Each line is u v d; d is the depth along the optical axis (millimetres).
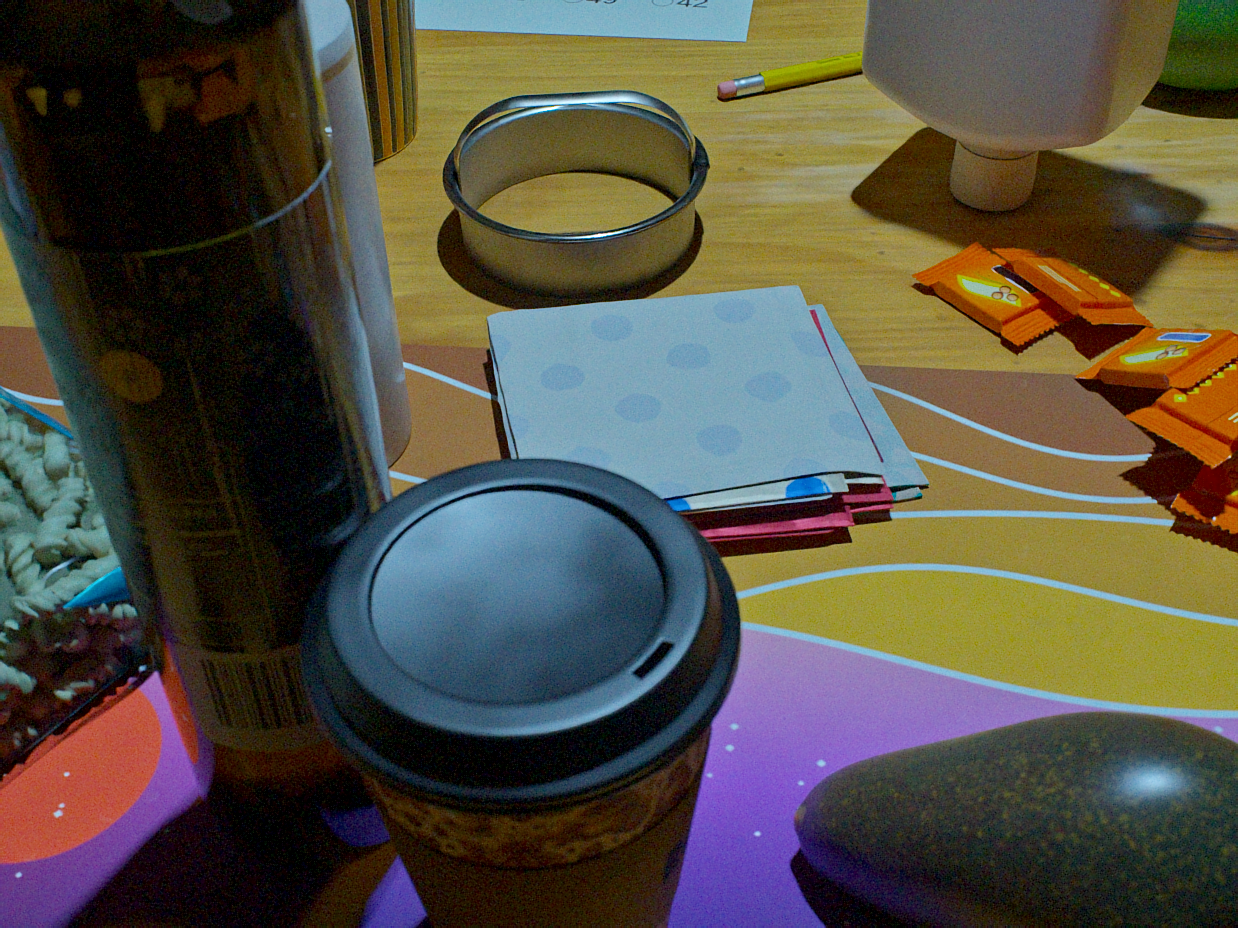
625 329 514
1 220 263
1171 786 310
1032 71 528
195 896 377
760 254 579
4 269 586
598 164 623
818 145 636
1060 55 519
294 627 317
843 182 614
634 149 613
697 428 476
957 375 518
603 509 308
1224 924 304
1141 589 444
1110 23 504
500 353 507
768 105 662
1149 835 306
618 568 297
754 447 468
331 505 305
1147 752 317
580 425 478
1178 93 659
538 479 312
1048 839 314
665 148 601
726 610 296
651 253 558
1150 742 319
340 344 289
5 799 401
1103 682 419
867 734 408
